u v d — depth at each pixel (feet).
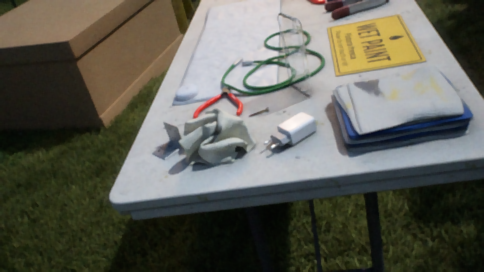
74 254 5.746
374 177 2.245
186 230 5.638
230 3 4.935
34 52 7.907
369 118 2.402
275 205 5.671
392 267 4.619
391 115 2.379
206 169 2.541
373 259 3.223
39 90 8.413
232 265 5.066
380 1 3.914
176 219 5.735
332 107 2.777
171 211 2.483
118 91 8.800
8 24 9.467
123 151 7.579
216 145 2.504
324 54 3.401
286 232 5.352
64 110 8.496
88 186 7.006
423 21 3.490
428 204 5.118
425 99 2.429
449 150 2.225
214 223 5.606
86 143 8.095
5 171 7.894
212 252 5.323
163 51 10.275
